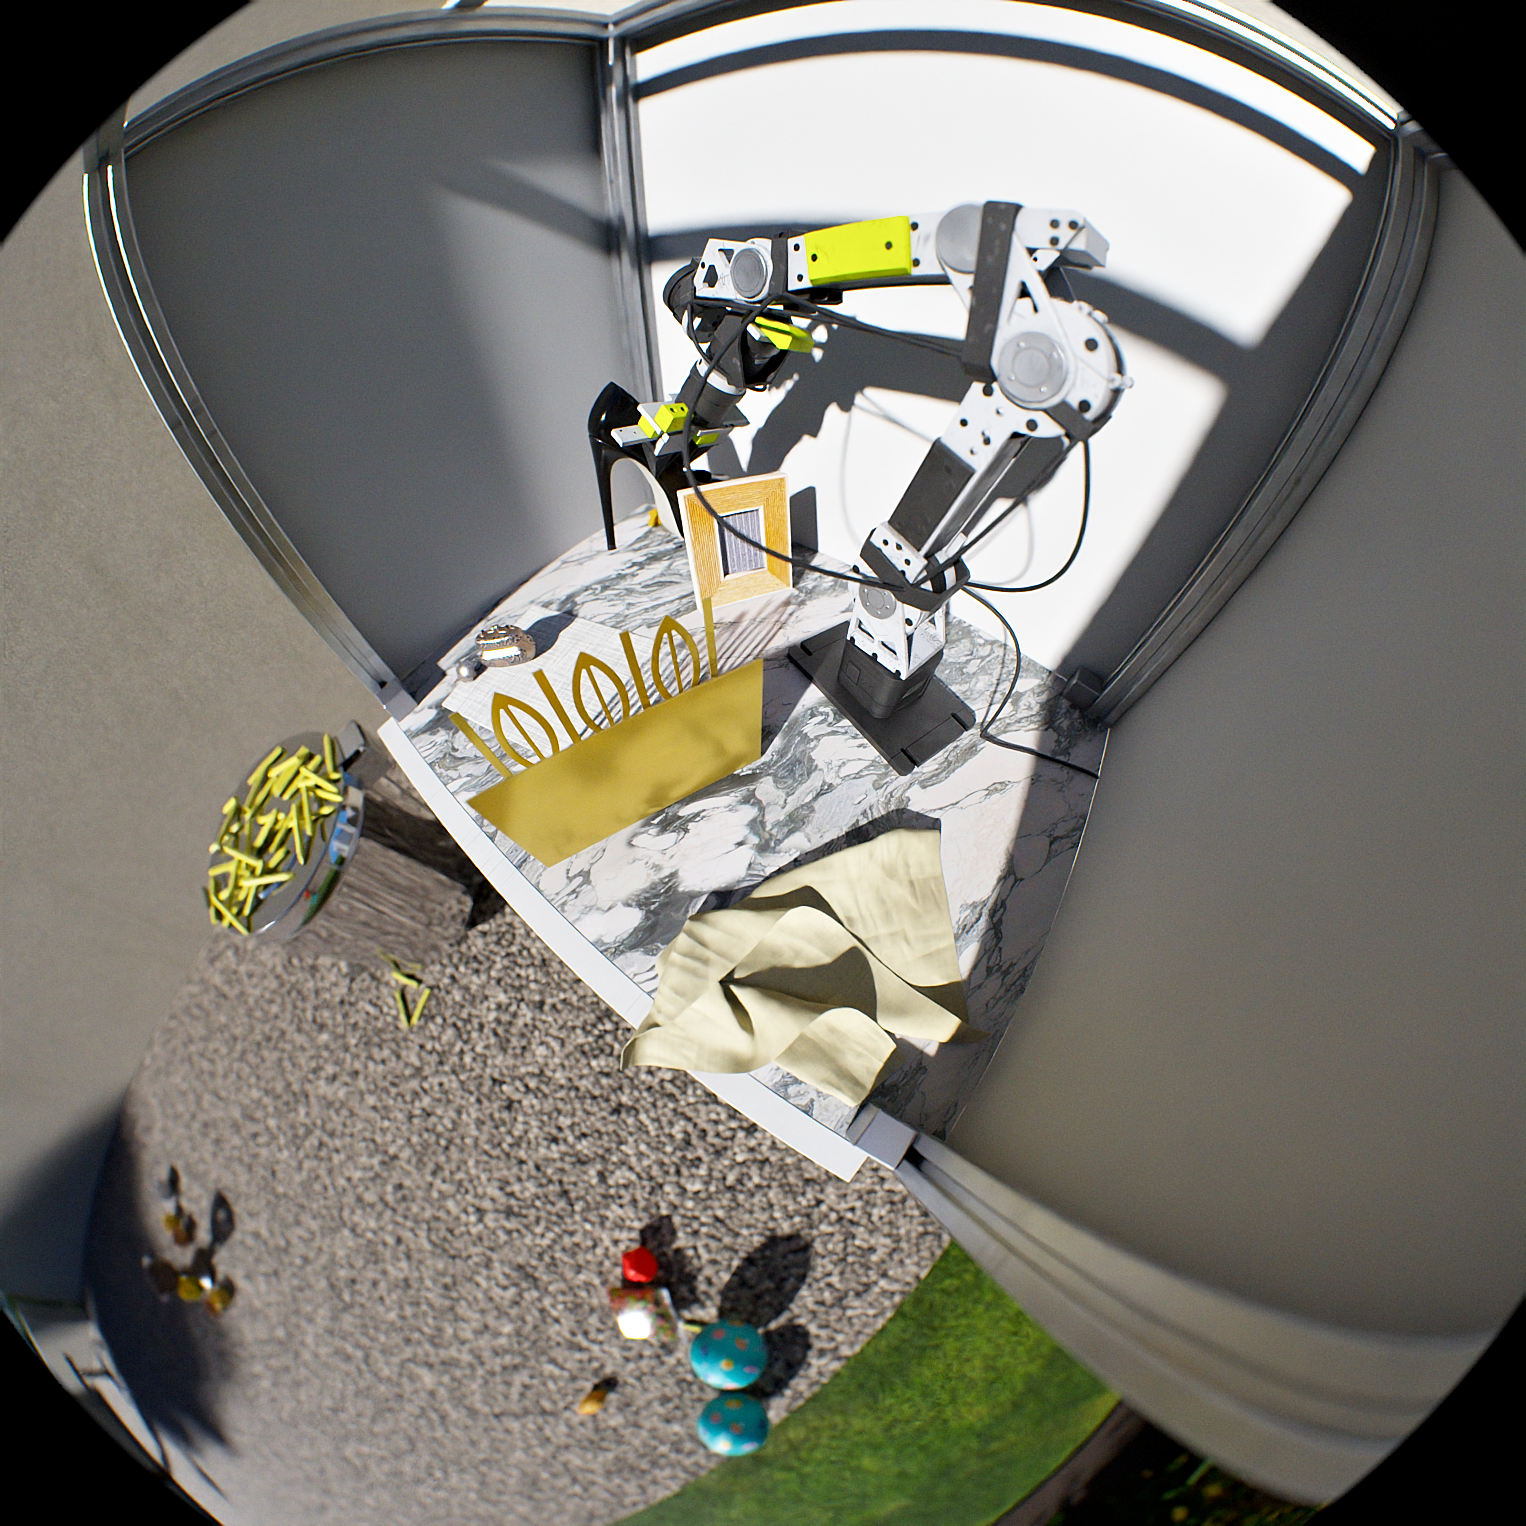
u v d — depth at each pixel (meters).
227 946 0.965
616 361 0.488
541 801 0.314
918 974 0.356
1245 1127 0.084
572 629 0.556
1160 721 0.355
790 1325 0.617
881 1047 0.325
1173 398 0.222
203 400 0.133
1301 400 0.133
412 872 0.818
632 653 0.365
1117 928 0.267
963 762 0.463
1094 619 0.443
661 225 0.319
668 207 0.294
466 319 0.298
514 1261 0.661
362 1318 0.434
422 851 0.869
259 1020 0.866
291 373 0.193
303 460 0.261
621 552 0.647
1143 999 0.196
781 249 0.193
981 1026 0.332
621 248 0.338
